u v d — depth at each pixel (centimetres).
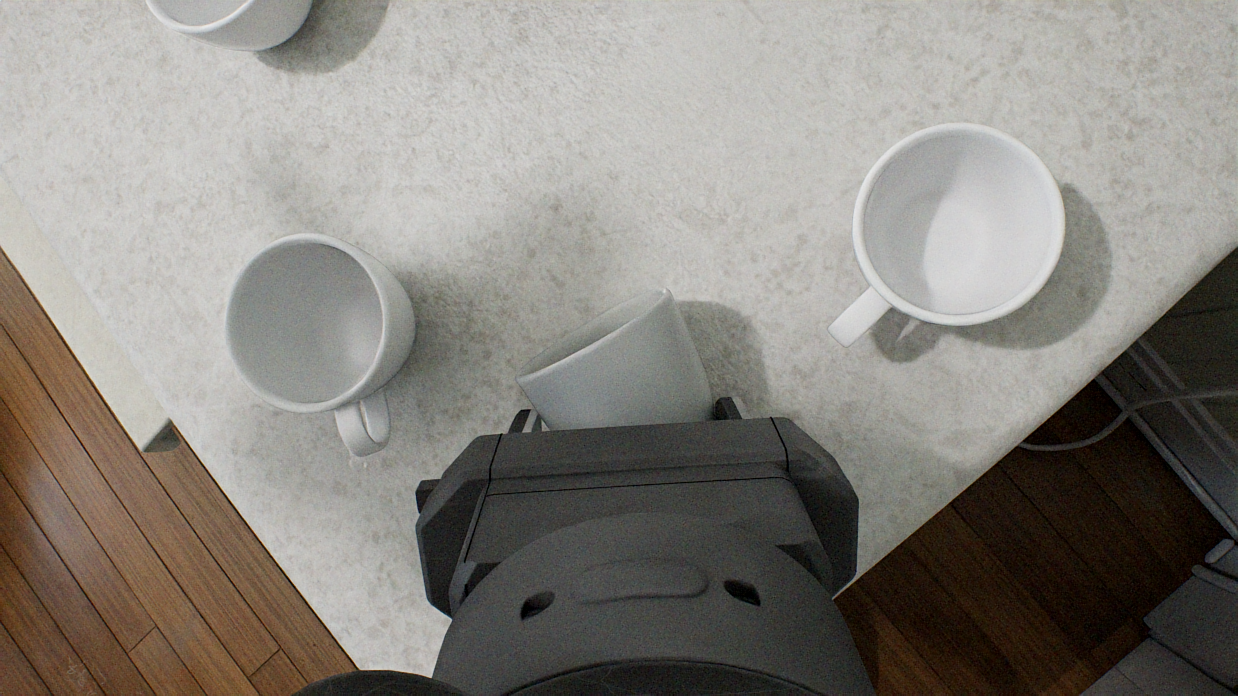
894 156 26.4
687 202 32.4
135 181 36.4
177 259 35.9
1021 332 30.2
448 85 34.1
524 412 29.3
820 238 31.5
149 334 36.1
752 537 15.5
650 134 32.7
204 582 128.3
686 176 32.4
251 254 35.3
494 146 33.7
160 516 129.9
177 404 35.8
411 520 33.9
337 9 35.0
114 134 36.7
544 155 33.4
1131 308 29.6
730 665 11.7
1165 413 97.7
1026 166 26.0
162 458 130.0
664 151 32.6
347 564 34.3
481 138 33.8
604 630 12.3
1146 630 106.0
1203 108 29.3
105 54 37.0
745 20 32.2
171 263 36.0
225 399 35.4
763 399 31.7
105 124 36.8
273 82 35.4
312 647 124.9
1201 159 29.3
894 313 31.0
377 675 9.4
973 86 30.7
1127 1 29.9
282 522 34.8
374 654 34.0
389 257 34.3
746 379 31.8
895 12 31.3
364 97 34.7
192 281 35.8
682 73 32.5
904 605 111.3
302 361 32.9
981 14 30.7
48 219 37.2
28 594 133.9
